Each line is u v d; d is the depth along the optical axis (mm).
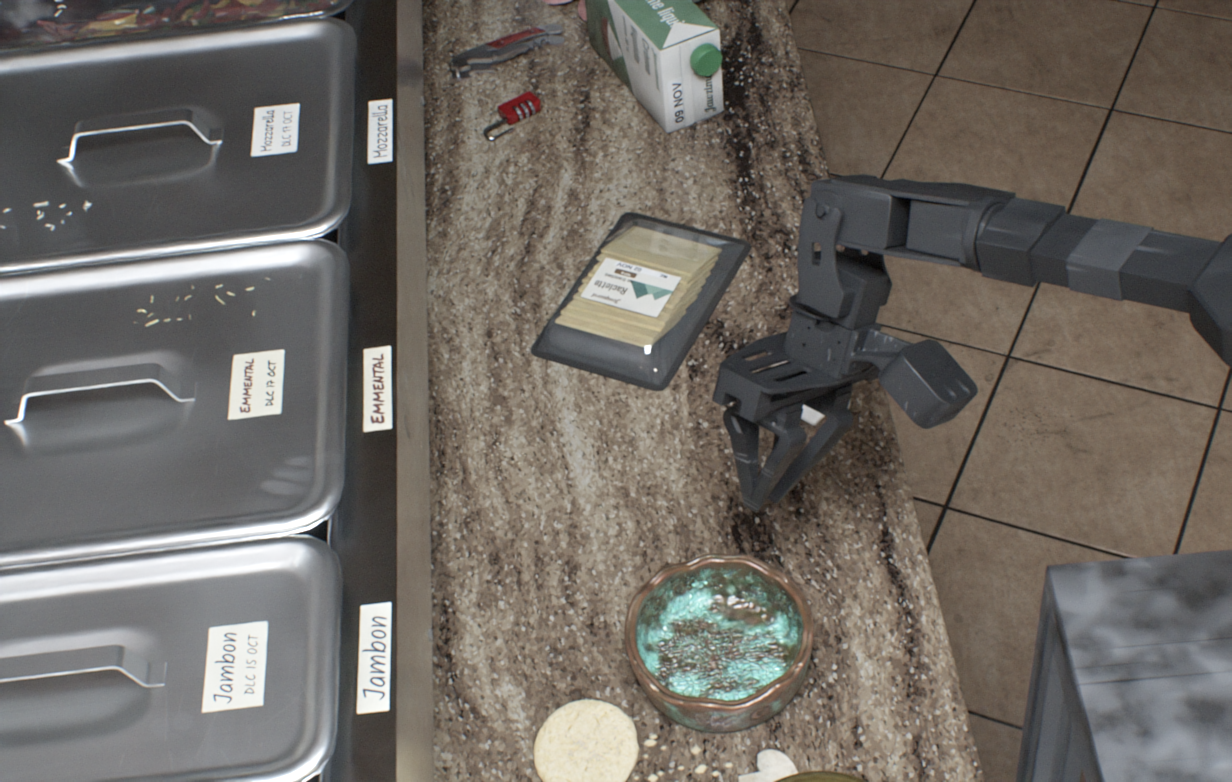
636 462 1408
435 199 1644
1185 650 1230
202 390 1181
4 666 1012
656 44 1616
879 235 1090
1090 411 2567
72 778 986
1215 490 2451
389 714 1013
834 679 1257
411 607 1127
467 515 1386
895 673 1256
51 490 1132
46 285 1258
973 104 3055
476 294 1553
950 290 2756
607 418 1442
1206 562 1278
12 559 1086
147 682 1023
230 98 1395
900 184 1101
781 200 1603
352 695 1024
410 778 1035
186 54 1440
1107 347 2648
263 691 1014
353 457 1148
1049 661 1309
